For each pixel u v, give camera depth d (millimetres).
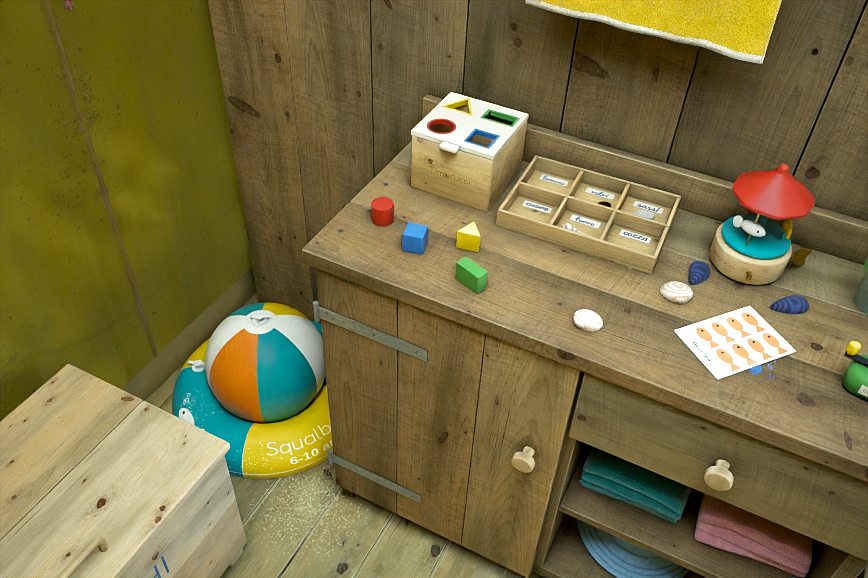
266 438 1709
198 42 1663
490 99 1415
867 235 1216
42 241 1464
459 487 1463
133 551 1232
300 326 1744
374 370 1359
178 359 1988
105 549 1227
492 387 1235
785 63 1142
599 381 1113
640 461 1177
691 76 1230
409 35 1413
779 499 1088
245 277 2138
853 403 1039
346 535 1678
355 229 1273
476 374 1234
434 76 1442
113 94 1499
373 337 1297
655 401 1085
